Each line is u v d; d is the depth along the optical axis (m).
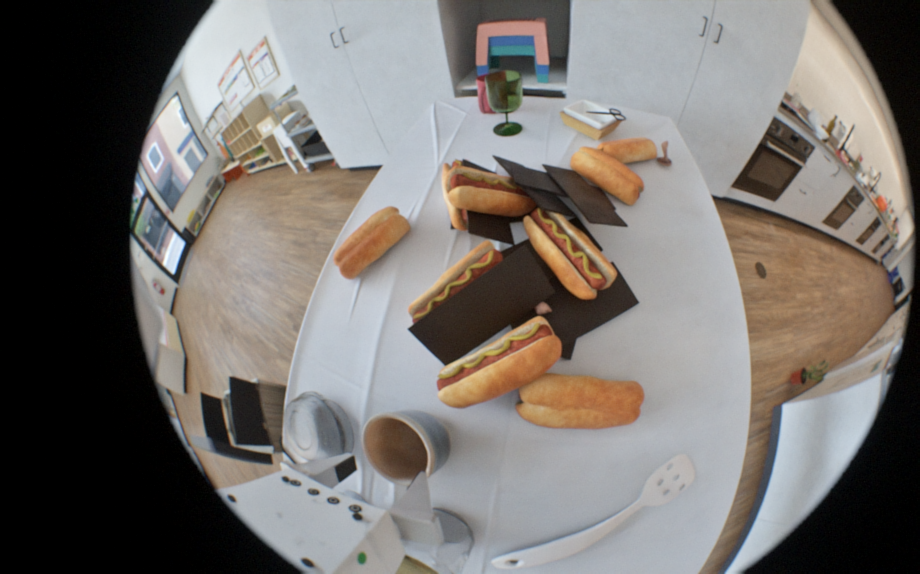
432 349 0.264
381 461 0.153
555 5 1.000
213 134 1.448
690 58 0.674
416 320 0.269
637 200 0.412
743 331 0.268
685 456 0.185
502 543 0.136
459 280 0.290
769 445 0.489
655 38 0.658
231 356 0.764
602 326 0.298
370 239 0.327
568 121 0.527
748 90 0.659
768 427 0.566
